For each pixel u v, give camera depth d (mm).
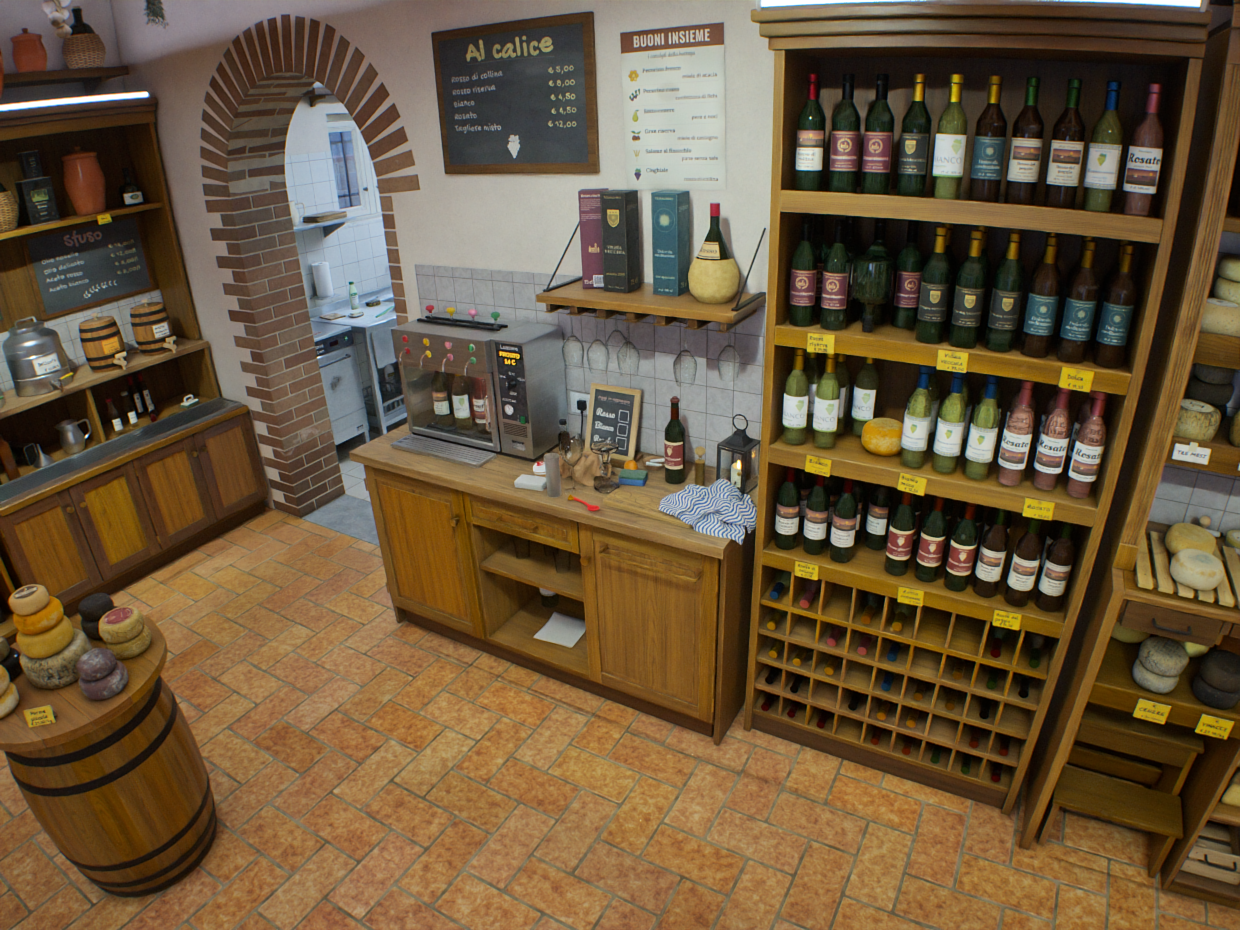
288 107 3512
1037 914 2004
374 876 2223
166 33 3319
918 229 1980
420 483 2900
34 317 3346
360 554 3972
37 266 3448
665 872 2232
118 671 1883
